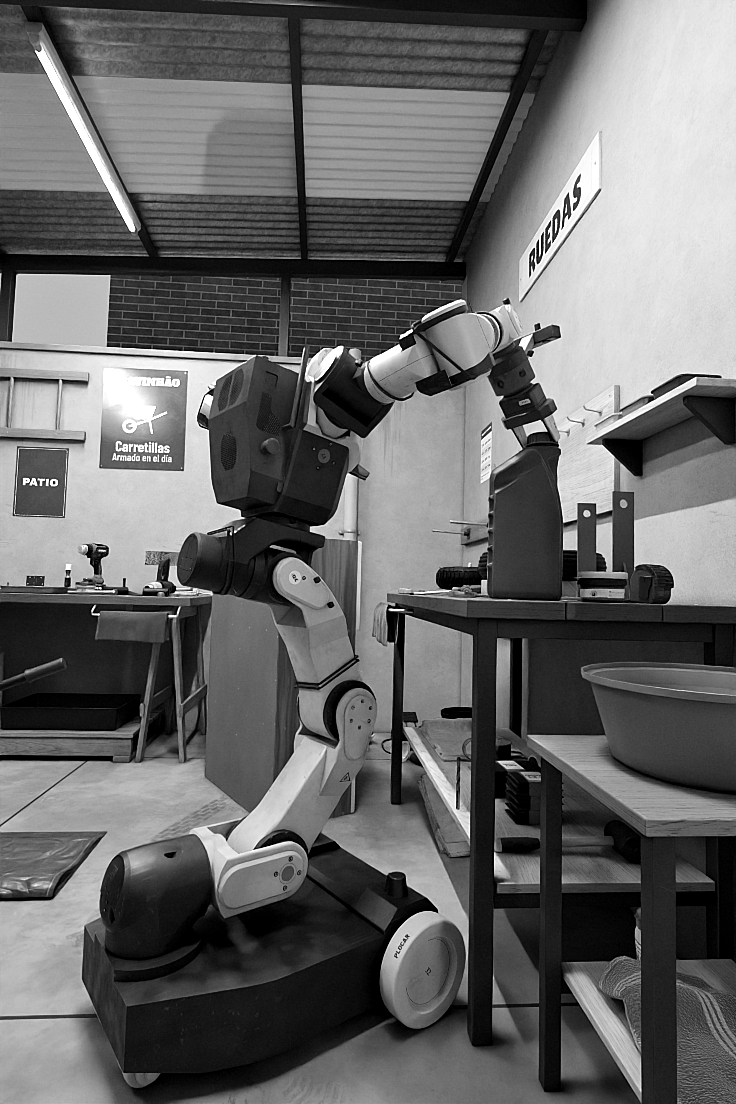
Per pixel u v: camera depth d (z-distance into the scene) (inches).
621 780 34.43
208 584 48.50
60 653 140.69
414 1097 40.94
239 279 203.59
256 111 108.67
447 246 153.52
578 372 84.29
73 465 143.63
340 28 92.56
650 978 29.20
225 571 48.47
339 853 60.94
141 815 89.33
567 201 88.97
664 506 62.11
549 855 42.68
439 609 57.06
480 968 46.06
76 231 142.44
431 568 148.45
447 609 53.52
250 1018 41.59
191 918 45.00
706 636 49.26
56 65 93.41
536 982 53.38
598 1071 43.59
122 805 93.14
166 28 91.66
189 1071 40.27
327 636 53.88
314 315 204.72
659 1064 28.72
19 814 88.48
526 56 96.67
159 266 149.99
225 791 99.58
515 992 51.97
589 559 61.83
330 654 54.37
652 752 34.28
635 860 50.65
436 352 39.85
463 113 109.55
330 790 53.56
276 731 85.92
